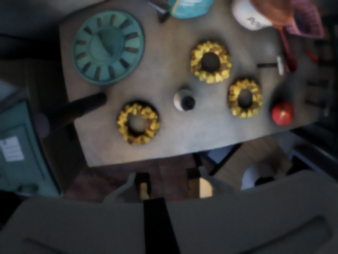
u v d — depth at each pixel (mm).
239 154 660
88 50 356
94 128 419
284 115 336
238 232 51
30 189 419
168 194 1380
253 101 387
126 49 365
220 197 74
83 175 1332
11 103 351
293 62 346
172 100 400
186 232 56
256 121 415
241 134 425
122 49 359
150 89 393
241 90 393
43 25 320
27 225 51
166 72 382
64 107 210
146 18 343
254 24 297
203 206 70
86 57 363
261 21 264
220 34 354
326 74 432
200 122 415
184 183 1346
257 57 367
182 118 413
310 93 389
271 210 56
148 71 381
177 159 1283
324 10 291
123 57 367
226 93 395
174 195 1382
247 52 365
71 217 64
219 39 358
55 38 458
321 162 927
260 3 220
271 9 222
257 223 52
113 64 371
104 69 374
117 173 1319
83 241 51
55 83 491
